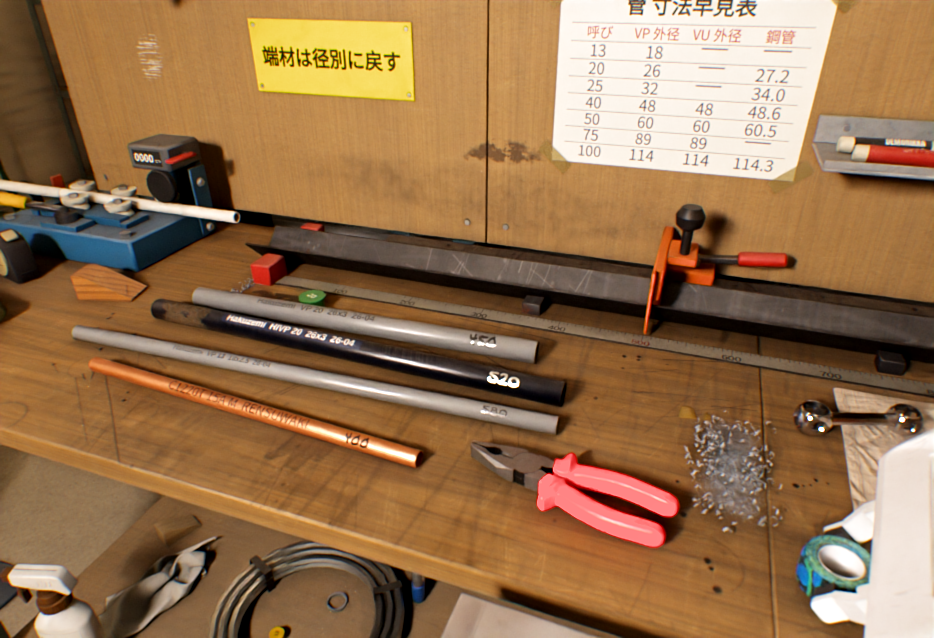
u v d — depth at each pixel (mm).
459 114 883
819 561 446
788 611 441
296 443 598
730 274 857
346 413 637
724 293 786
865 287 806
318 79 929
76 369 709
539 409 640
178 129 1063
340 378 660
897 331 726
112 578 1242
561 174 873
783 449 586
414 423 622
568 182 875
